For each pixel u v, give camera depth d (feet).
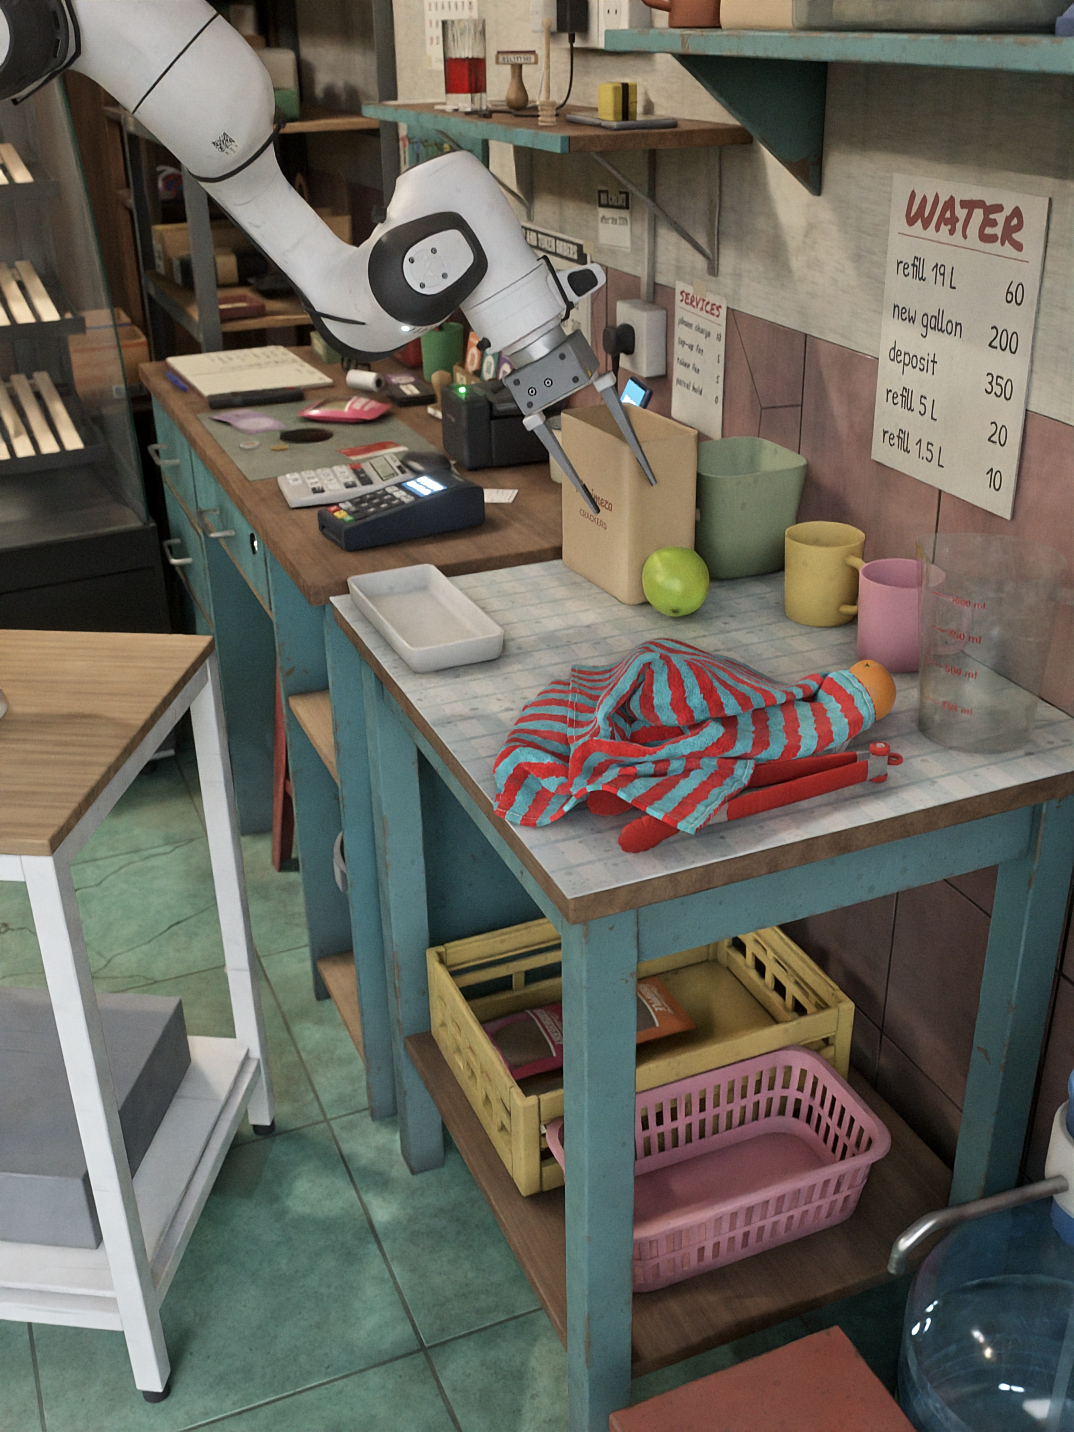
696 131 4.993
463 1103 5.271
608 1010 3.585
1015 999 4.214
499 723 4.091
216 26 3.799
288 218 4.306
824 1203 4.601
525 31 6.706
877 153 4.466
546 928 5.591
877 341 4.656
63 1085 5.228
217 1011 6.936
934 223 4.259
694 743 3.588
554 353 4.382
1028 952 4.149
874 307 4.636
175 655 5.054
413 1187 5.879
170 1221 5.085
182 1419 4.900
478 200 4.219
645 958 3.608
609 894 3.348
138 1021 5.558
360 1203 5.808
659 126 5.007
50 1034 5.492
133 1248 4.624
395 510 5.418
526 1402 4.951
